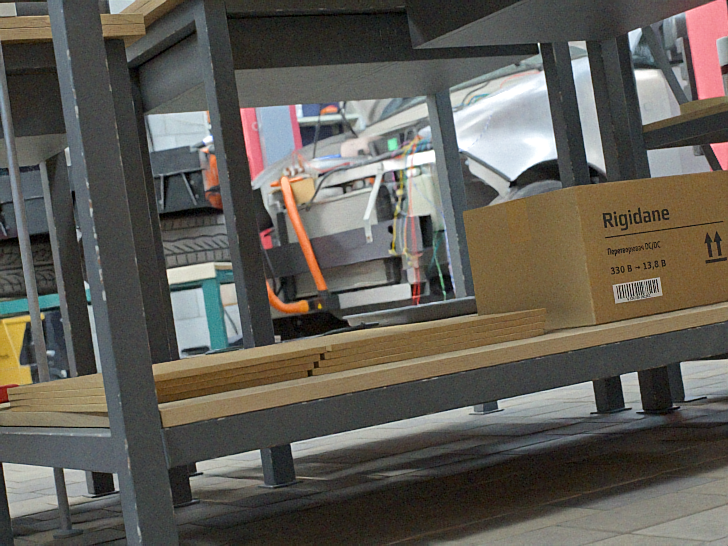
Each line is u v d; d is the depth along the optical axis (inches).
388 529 65.51
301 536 67.25
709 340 67.71
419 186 181.25
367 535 65.16
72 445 58.40
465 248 115.79
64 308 98.14
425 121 209.62
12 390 70.84
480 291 76.79
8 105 80.47
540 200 71.71
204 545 69.05
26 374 249.82
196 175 178.29
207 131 300.47
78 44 53.04
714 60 147.75
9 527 73.90
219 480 96.53
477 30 86.26
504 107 180.62
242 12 89.66
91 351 98.24
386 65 97.78
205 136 300.31
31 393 68.45
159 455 53.13
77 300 98.08
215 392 59.45
